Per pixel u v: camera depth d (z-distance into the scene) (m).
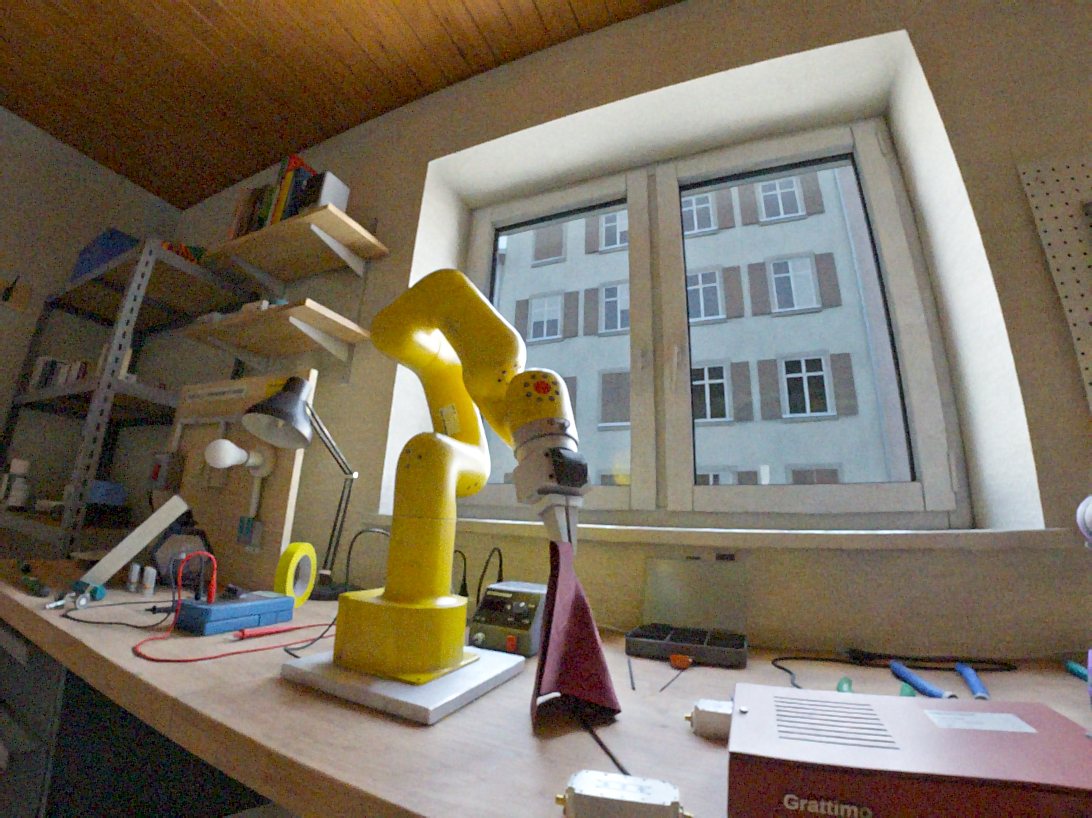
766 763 0.237
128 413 1.545
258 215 1.358
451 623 0.511
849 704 0.308
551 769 0.332
